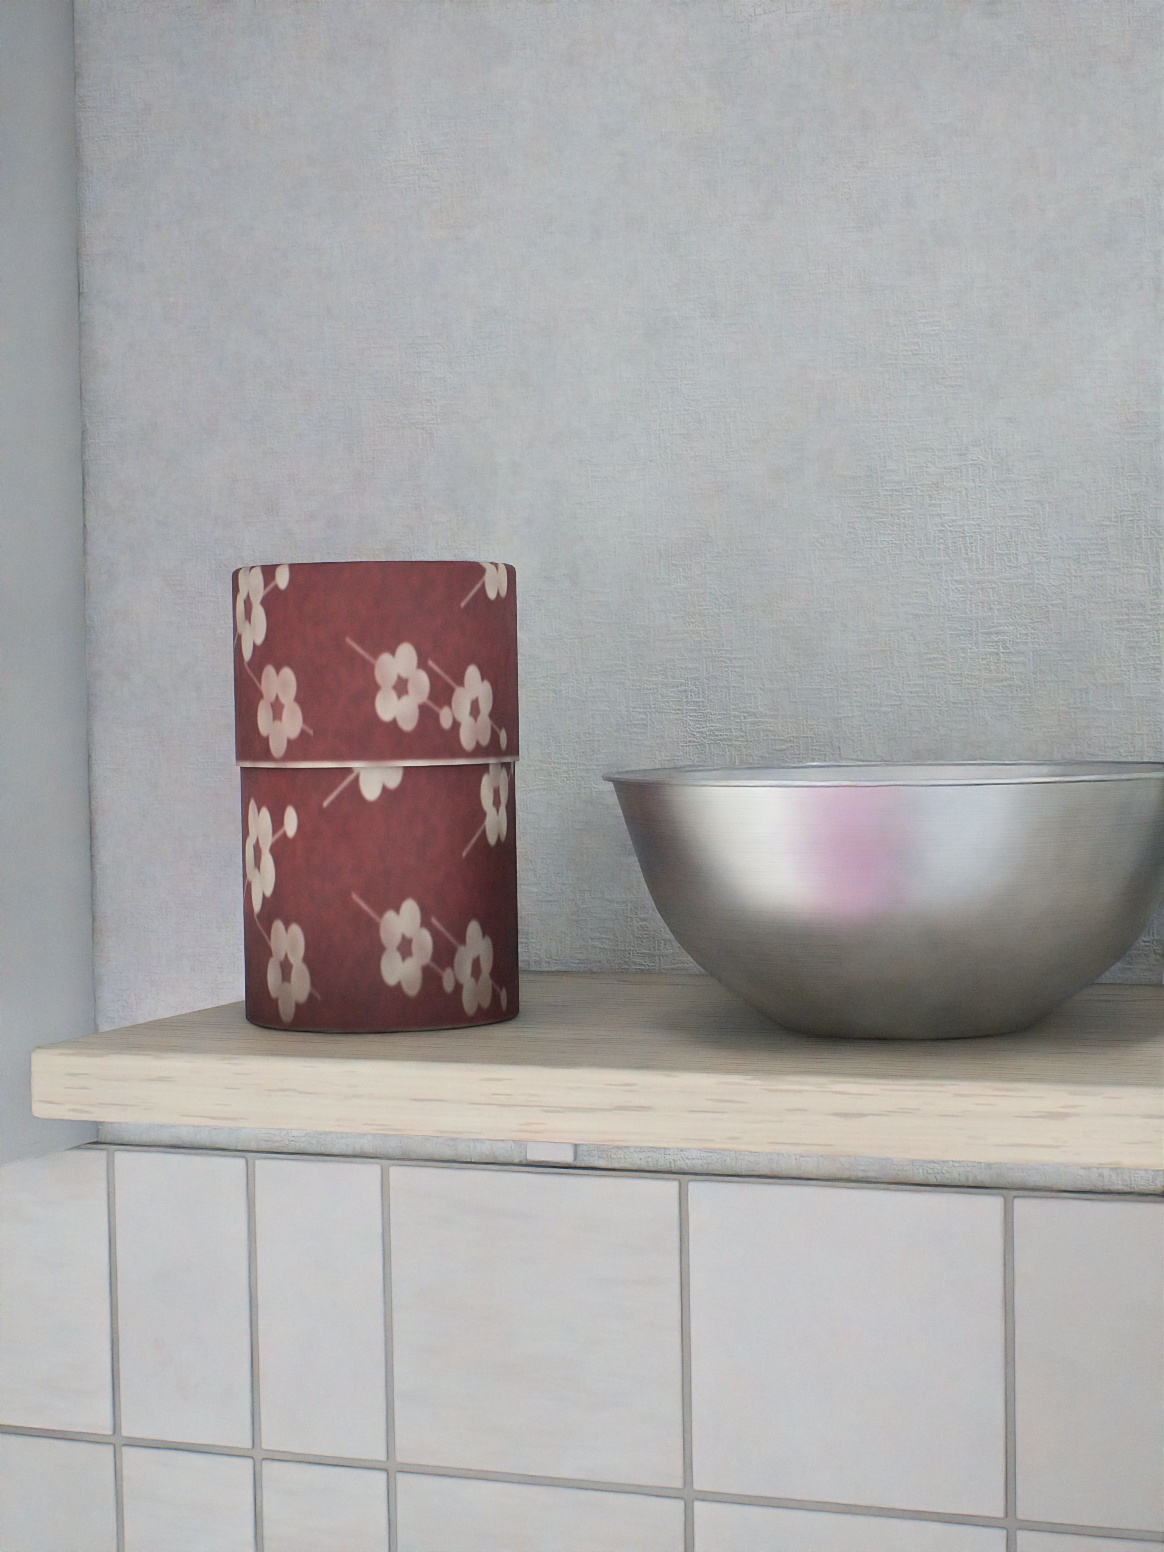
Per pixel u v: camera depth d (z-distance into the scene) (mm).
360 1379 943
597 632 909
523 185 913
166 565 966
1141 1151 633
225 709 959
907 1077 655
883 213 869
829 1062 683
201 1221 962
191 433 960
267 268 947
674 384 896
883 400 872
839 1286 880
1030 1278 858
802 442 882
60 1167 982
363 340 935
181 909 969
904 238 867
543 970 920
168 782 969
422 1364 934
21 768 934
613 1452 910
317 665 752
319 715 753
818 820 683
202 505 960
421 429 929
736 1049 710
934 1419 871
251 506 953
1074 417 850
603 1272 909
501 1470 925
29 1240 988
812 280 878
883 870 683
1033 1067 668
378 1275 939
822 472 880
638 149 898
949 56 860
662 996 834
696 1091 671
